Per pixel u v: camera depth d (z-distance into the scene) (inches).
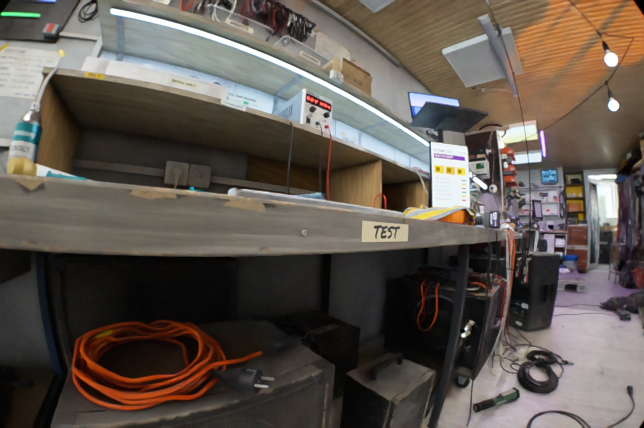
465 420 25.56
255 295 39.11
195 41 24.71
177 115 22.54
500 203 99.51
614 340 31.58
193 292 22.38
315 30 47.66
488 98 82.67
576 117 72.98
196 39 24.35
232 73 33.35
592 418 14.88
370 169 39.56
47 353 16.74
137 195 5.39
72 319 14.65
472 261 50.16
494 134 101.46
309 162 42.39
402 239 13.45
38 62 15.00
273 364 14.16
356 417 21.74
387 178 51.81
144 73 16.17
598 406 16.31
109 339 11.34
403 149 67.17
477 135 108.98
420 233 14.98
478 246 100.25
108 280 16.96
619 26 21.42
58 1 13.76
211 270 23.74
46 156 13.58
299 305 44.97
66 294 14.57
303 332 31.29
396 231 13.03
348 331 36.25
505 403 26.88
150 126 24.60
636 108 44.69
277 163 41.71
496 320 34.70
